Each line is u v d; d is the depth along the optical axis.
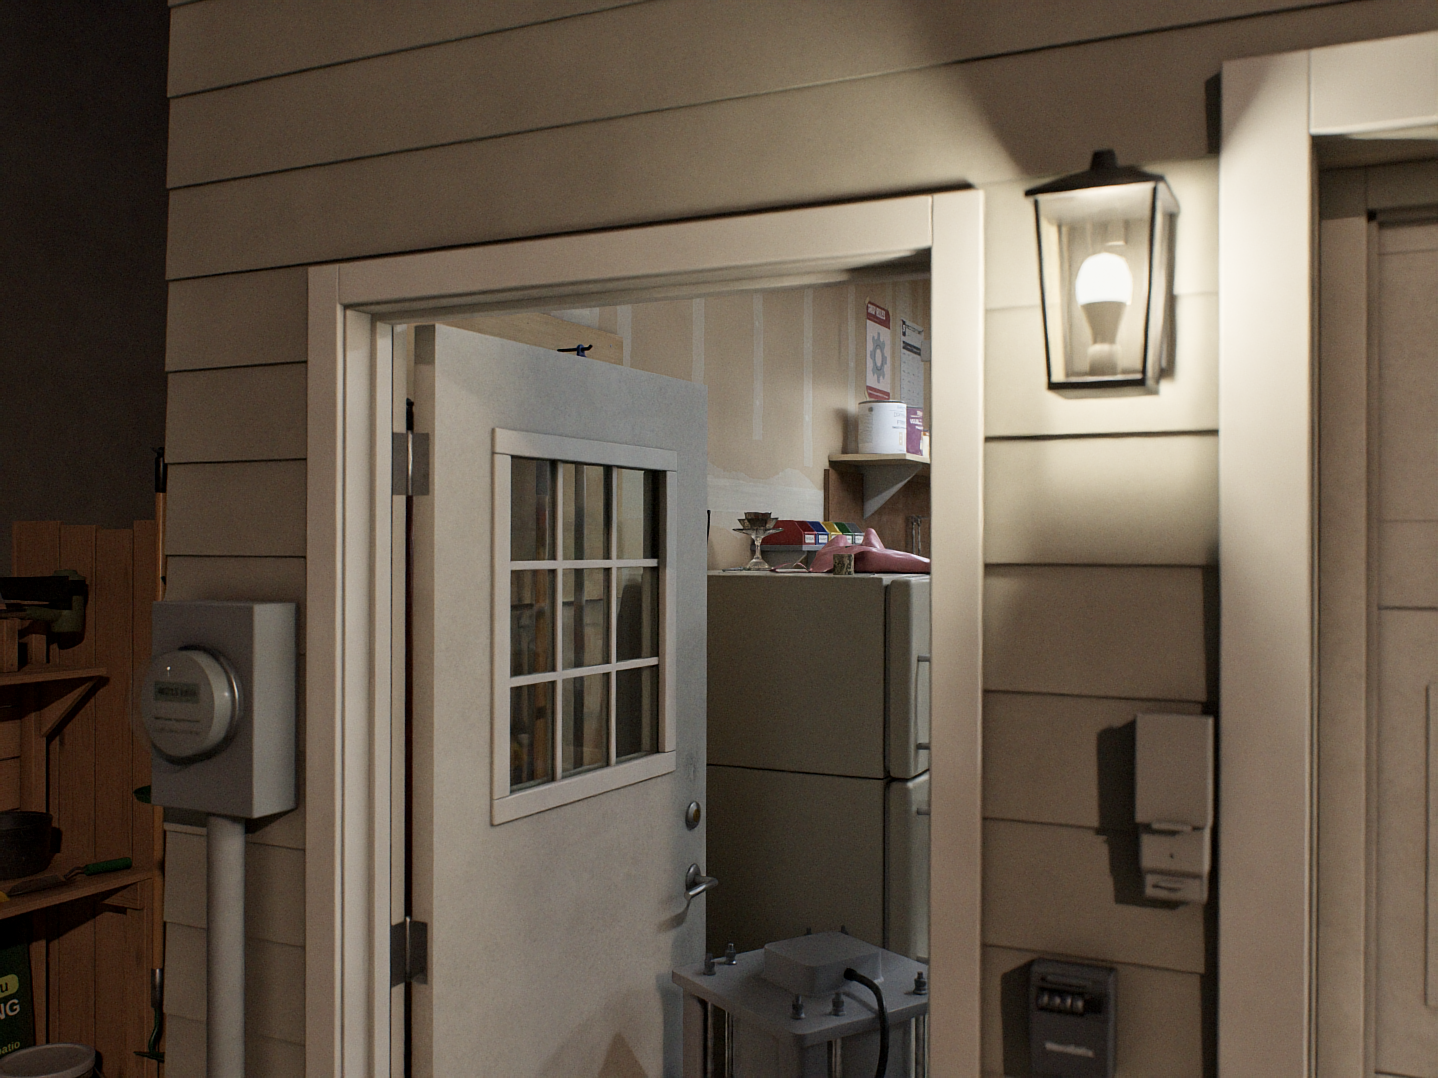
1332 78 1.378
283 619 1.995
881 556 3.267
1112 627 1.499
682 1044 2.814
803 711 3.043
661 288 1.813
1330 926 1.504
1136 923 1.485
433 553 2.098
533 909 2.336
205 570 2.125
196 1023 2.133
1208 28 1.458
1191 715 1.443
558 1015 2.405
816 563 3.366
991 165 1.559
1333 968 1.502
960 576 1.558
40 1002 3.513
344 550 1.990
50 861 3.412
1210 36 1.456
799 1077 2.274
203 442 2.122
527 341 2.828
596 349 3.085
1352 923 1.494
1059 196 1.359
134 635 3.482
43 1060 3.237
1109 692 1.497
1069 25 1.519
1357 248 1.494
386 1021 2.055
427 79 1.930
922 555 5.393
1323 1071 1.506
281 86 2.057
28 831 3.249
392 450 2.065
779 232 1.662
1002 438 1.558
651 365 3.363
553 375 2.386
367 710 2.033
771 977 2.526
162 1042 3.434
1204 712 1.457
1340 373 1.501
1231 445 1.421
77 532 3.581
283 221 2.050
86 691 3.458
